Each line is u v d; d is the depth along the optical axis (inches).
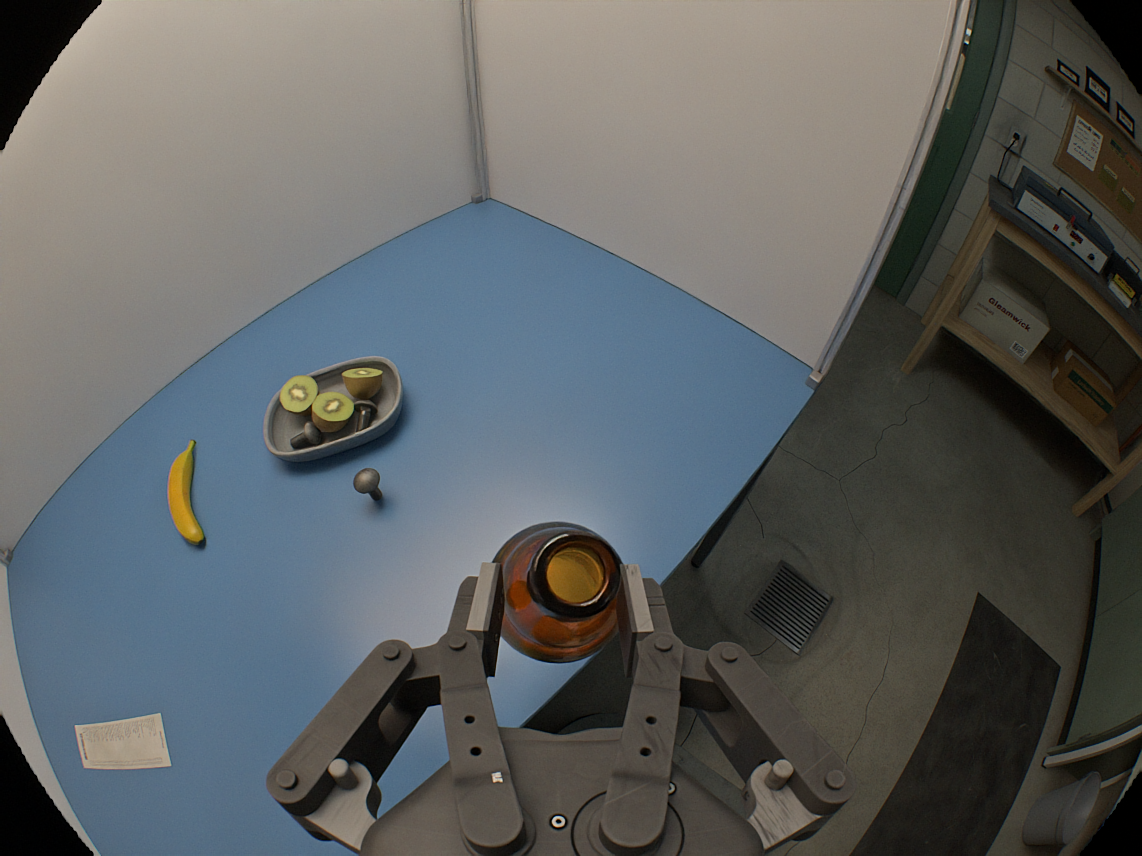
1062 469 54.78
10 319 10.54
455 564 17.75
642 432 21.83
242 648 14.65
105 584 14.94
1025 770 27.73
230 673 13.91
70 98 7.10
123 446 20.30
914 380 65.45
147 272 18.57
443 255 30.80
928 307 72.64
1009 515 49.95
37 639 11.33
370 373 21.46
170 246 19.06
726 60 16.58
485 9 22.53
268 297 27.03
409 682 4.31
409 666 4.33
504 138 30.42
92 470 19.01
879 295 79.57
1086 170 33.41
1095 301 33.86
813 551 48.21
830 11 11.74
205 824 9.48
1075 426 44.71
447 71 26.06
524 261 30.17
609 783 2.92
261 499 18.95
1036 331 47.32
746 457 21.09
